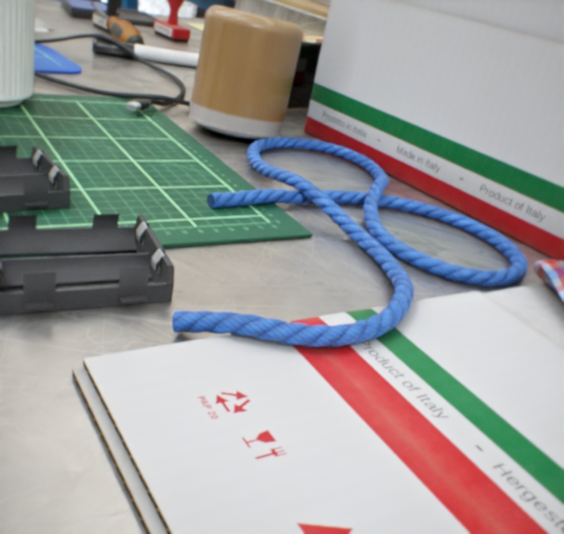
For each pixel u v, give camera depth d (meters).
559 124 0.432
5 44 0.495
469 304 0.347
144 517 0.192
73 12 1.000
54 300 0.282
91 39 0.868
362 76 0.564
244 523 0.192
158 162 0.474
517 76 0.451
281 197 0.438
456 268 0.383
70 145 0.472
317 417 0.241
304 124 0.663
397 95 0.536
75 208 0.378
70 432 0.222
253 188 0.461
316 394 0.253
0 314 0.275
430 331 0.314
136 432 0.217
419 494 0.215
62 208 0.374
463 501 0.216
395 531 0.199
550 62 0.431
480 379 0.284
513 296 0.366
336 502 0.205
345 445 0.230
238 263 0.358
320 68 0.604
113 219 0.337
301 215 0.438
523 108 0.450
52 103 0.560
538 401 0.276
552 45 0.429
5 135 0.467
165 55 0.801
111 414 0.223
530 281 0.408
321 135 0.614
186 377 0.248
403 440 0.238
